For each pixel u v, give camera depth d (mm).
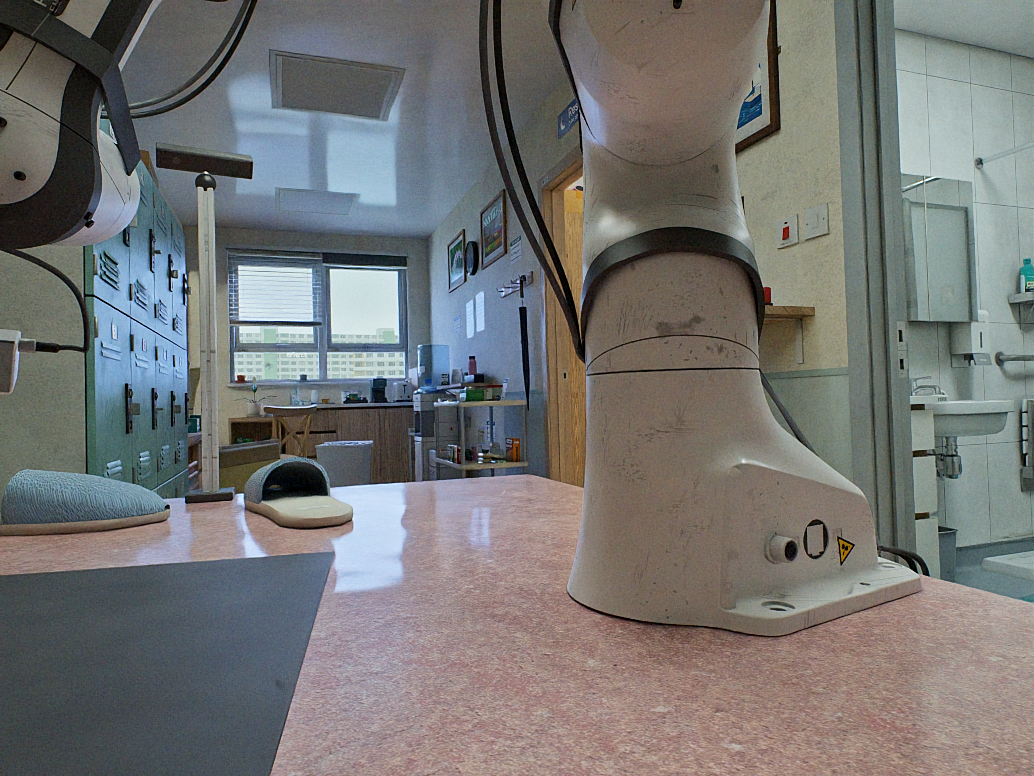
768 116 2049
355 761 232
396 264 6726
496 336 4731
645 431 383
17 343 500
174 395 2546
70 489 707
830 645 327
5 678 311
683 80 335
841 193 1785
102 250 1586
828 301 1849
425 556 543
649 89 344
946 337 3189
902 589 401
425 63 3347
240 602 423
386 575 486
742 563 365
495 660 320
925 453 2598
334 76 3444
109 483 737
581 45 358
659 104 354
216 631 369
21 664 328
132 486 751
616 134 405
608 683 290
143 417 2010
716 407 379
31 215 390
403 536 629
